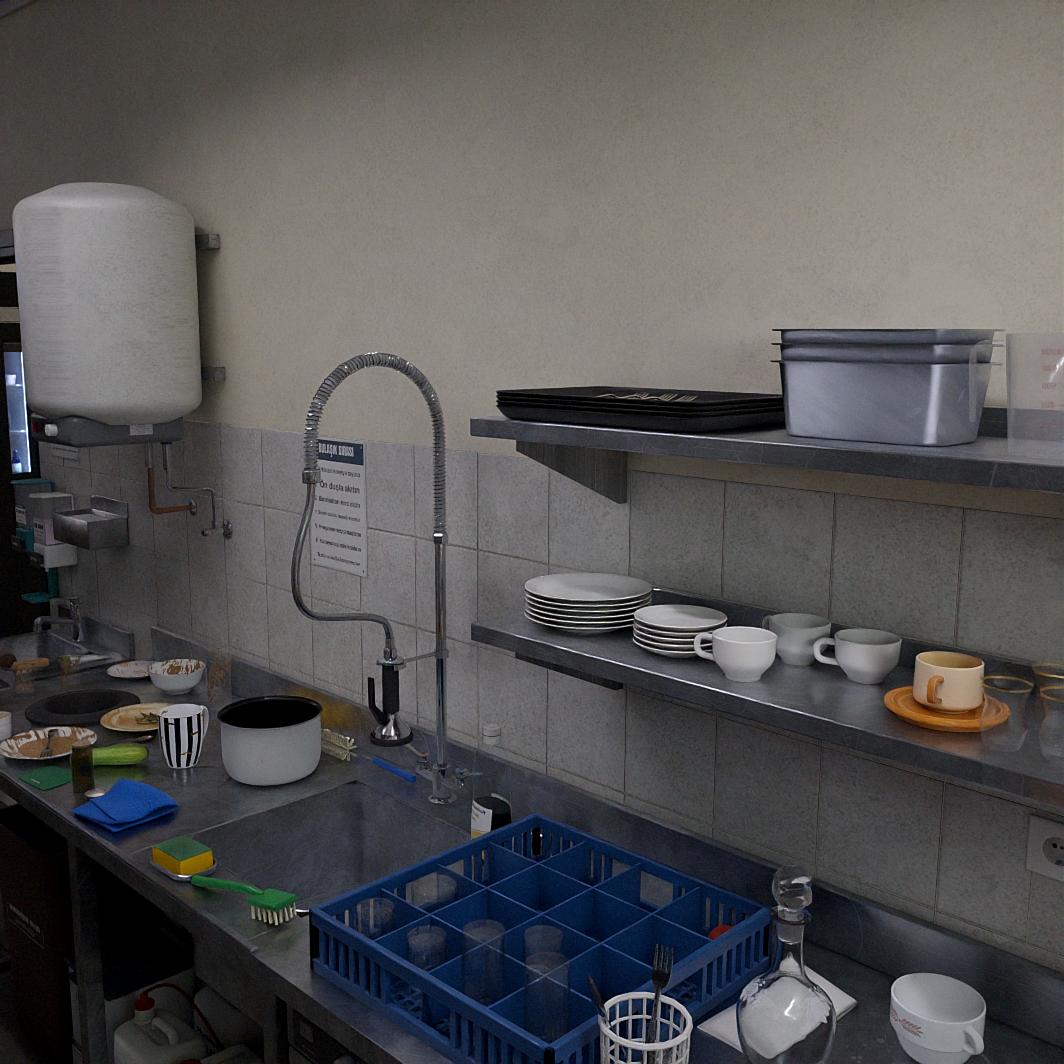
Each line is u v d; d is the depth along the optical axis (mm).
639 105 1893
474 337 2246
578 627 1793
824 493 1731
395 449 2464
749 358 1799
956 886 1653
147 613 3406
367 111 2398
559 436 1699
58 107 3432
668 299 1898
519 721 2284
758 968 1718
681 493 1925
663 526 1961
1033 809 1559
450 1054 1516
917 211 1577
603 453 1953
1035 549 1515
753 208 1762
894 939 1713
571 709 2175
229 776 2488
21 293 2711
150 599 3381
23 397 7463
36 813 2367
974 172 1515
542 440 1725
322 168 2533
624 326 1972
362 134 2419
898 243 1602
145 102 3057
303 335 2662
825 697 1514
